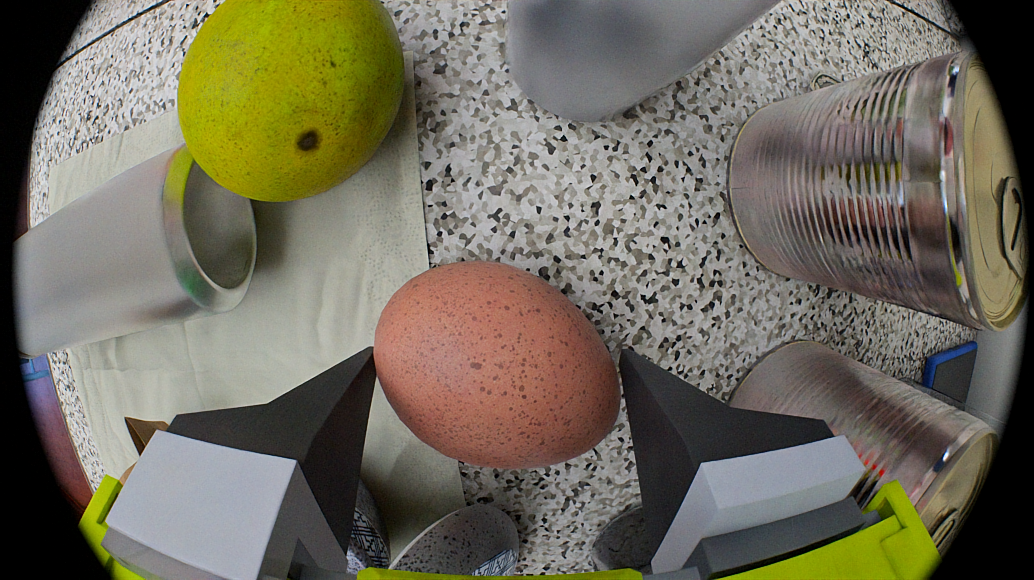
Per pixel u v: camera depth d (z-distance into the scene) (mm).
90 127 136
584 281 164
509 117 155
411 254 157
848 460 69
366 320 159
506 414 107
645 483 104
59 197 137
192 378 155
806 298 173
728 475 71
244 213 142
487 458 114
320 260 155
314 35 86
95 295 95
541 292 121
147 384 155
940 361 179
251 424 80
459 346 106
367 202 154
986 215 61
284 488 65
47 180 135
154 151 142
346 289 157
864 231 92
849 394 120
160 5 135
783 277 171
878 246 89
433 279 119
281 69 84
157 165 98
